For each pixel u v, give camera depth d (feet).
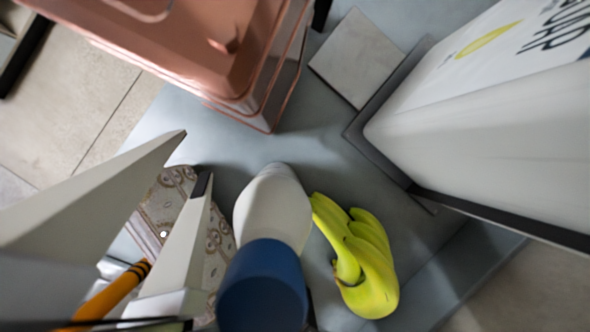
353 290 0.650
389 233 0.866
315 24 0.697
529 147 0.277
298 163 0.809
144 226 0.474
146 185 0.208
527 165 0.307
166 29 0.171
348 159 0.810
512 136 0.281
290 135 0.790
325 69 0.735
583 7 0.245
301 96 0.768
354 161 0.812
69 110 3.553
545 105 0.225
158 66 0.197
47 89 3.490
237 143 0.791
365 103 0.758
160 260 0.271
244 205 0.319
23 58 3.351
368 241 0.621
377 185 0.830
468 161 0.405
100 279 0.819
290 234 0.250
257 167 0.808
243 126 0.781
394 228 0.863
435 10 0.729
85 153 3.681
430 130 0.410
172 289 0.236
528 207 0.395
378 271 0.512
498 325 0.610
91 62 3.435
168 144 0.276
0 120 3.556
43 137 3.617
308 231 0.333
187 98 0.760
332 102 0.774
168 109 0.765
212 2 0.168
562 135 0.232
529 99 0.237
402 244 0.875
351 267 0.622
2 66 3.114
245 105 0.243
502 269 0.690
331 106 0.776
